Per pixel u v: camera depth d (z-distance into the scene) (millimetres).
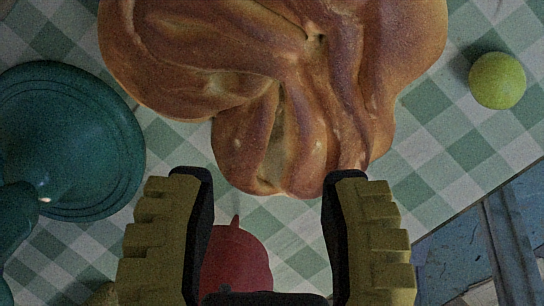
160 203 187
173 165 354
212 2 252
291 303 111
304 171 299
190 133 342
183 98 273
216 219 371
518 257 702
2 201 287
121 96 335
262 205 362
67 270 408
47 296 424
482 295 1501
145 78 273
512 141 323
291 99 276
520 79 282
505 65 281
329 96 271
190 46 261
